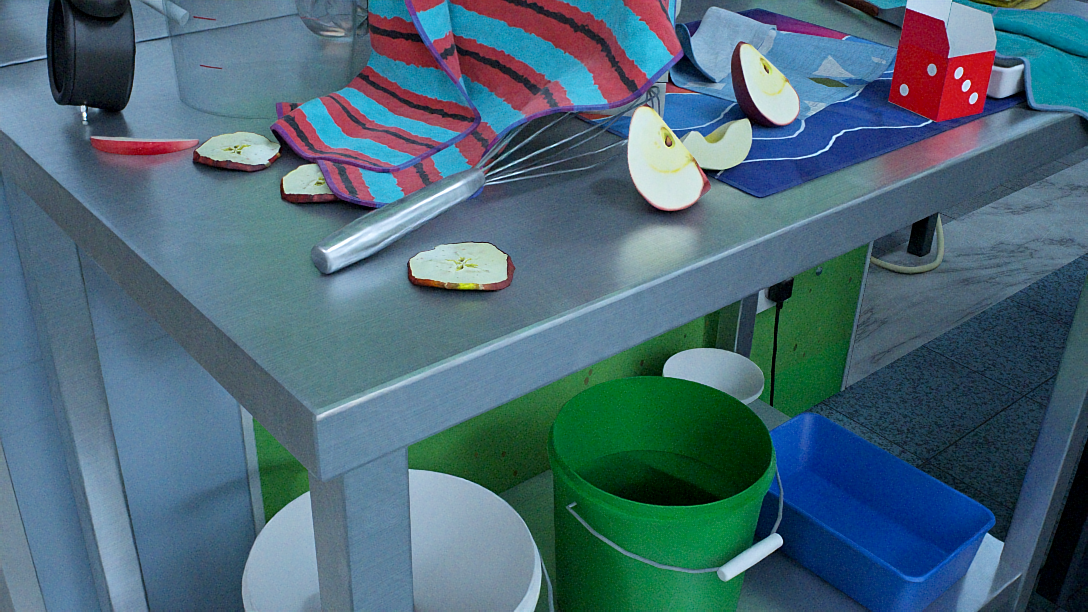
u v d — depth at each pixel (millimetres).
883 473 1487
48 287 952
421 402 539
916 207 780
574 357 601
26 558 1124
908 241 2702
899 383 2158
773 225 685
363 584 602
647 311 626
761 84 811
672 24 792
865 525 1485
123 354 1105
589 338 602
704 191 698
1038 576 1701
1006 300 2461
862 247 1963
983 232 2761
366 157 739
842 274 1955
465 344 554
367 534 588
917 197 775
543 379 591
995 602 1388
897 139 817
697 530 1157
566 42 773
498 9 785
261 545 1052
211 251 631
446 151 763
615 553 1187
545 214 687
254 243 641
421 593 1212
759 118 815
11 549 1109
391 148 757
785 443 1541
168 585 1259
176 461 1198
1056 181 3063
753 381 1584
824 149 794
